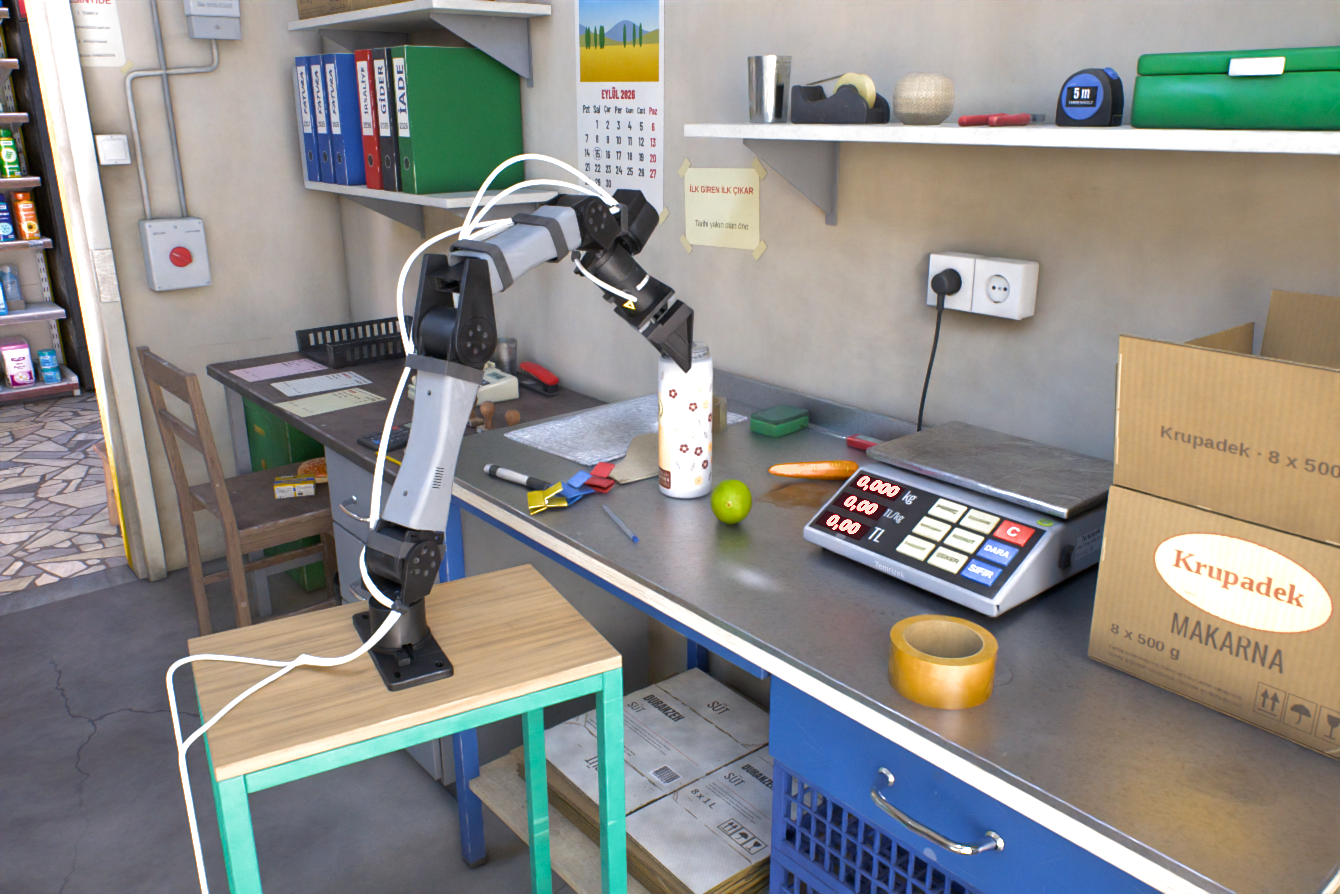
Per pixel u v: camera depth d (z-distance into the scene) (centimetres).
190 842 206.6
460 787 194.2
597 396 242.4
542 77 233.5
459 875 197.2
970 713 98.4
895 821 106.4
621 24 208.6
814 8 170.3
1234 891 76.0
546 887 159.1
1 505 383.5
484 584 138.7
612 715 122.2
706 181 198.6
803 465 158.7
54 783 224.9
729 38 186.4
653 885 164.6
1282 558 90.8
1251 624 94.1
